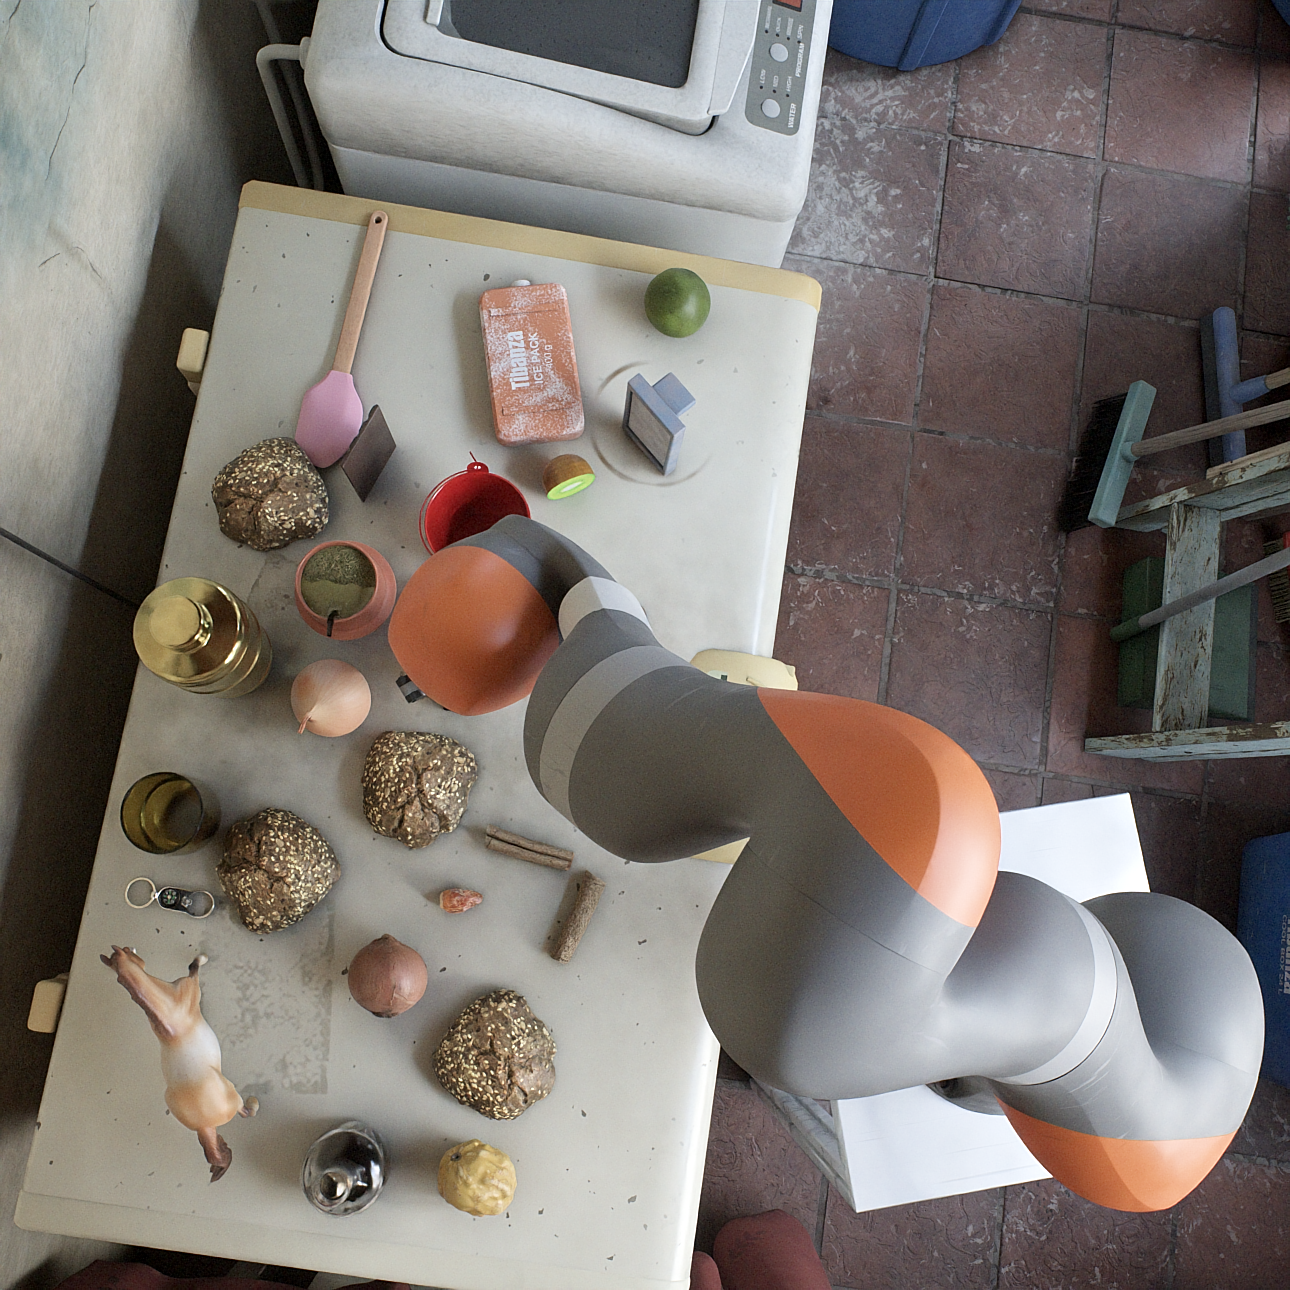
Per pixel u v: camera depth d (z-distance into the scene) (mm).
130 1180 1232
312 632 1330
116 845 1283
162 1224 1226
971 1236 2132
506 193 1530
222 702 1313
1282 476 2002
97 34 1270
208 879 1283
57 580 1373
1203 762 2293
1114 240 2453
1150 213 2468
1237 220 2476
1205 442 2395
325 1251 1230
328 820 1299
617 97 1388
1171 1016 953
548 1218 1249
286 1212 1235
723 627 1358
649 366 1402
